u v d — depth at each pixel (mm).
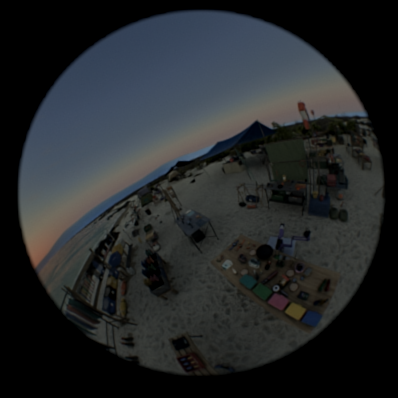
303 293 461
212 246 2807
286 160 2479
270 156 2875
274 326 491
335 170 1995
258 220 2878
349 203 1063
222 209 4389
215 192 6447
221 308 1184
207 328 858
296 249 1488
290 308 392
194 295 1608
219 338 623
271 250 1187
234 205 4246
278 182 2724
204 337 688
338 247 771
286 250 1175
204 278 1952
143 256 3455
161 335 737
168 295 1725
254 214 3200
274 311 494
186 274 2212
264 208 3196
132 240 5104
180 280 2082
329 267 678
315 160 3840
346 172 1685
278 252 1069
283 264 920
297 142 1928
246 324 739
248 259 1311
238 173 7888
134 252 3907
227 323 869
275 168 2935
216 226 3563
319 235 1323
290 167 2468
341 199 1372
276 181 2829
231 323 847
